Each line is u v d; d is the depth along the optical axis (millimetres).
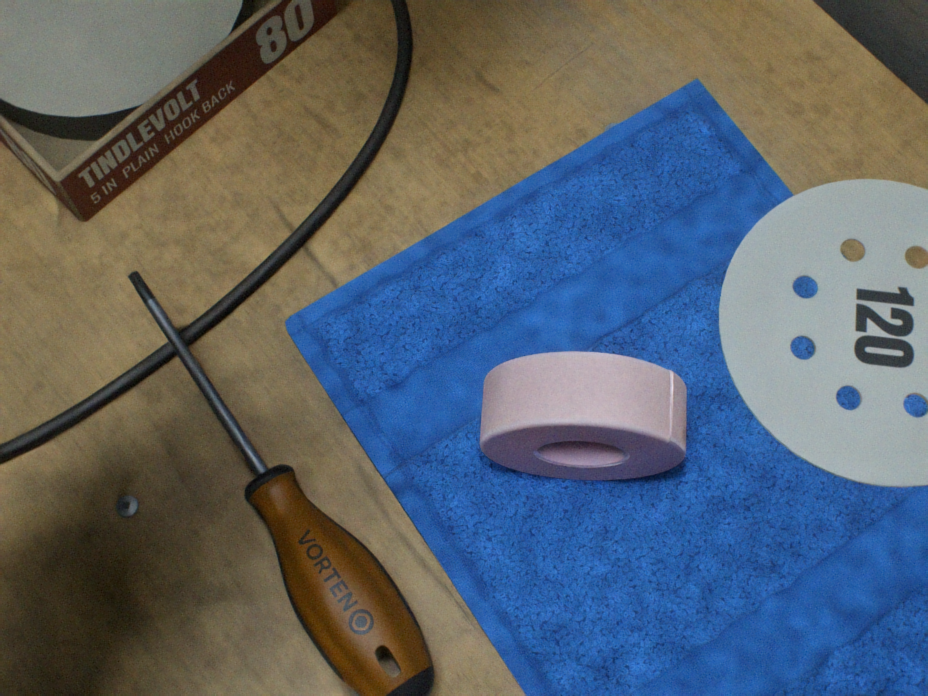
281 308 500
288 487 450
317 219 507
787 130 527
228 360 492
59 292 502
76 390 488
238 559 466
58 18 518
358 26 545
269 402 487
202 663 453
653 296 497
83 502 473
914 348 487
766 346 488
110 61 511
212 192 517
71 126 511
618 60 539
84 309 500
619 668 448
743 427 479
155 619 458
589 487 471
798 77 536
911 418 478
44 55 512
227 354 493
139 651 454
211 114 526
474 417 480
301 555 436
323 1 530
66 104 504
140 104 504
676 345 490
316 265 506
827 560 461
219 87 517
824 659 449
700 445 476
